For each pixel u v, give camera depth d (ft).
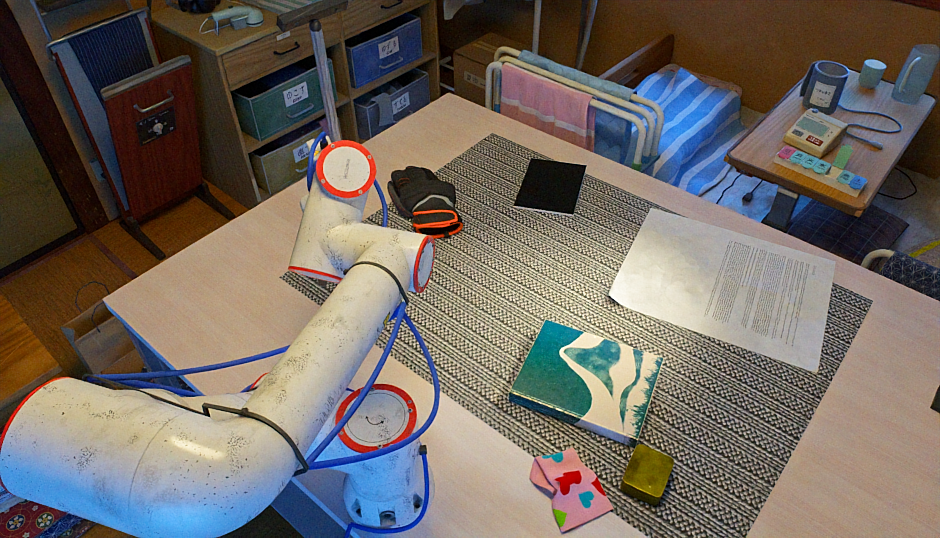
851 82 7.353
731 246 5.009
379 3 9.398
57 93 8.260
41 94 8.081
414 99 10.881
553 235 5.126
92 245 9.251
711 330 4.415
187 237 9.348
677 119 8.184
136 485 1.787
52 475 1.844
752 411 3.957
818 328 4.414
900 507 3.497
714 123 8.264
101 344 6.887
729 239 5.066
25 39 7.677
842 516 3.468
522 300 4.632
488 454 3.776
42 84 8.037
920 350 4.266
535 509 3.539
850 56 8.242
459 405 4.015
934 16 7.418
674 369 4.190
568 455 3.669
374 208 5.397
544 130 6.494
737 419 3.919
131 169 8.287
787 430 3.857
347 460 2.179
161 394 2.222
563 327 4.316
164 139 8.352
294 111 9.183
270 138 9.049
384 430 3.100
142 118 7.799
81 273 8.844
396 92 10.456
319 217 2.939
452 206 5.265
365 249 2.871
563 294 4.670
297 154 9.620
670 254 4.953
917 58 6.652
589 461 3.735
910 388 4.052
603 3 10.245
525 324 4.472
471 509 3.543
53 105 8.252
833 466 3.683
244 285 4.777
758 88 9.305
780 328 4.419
